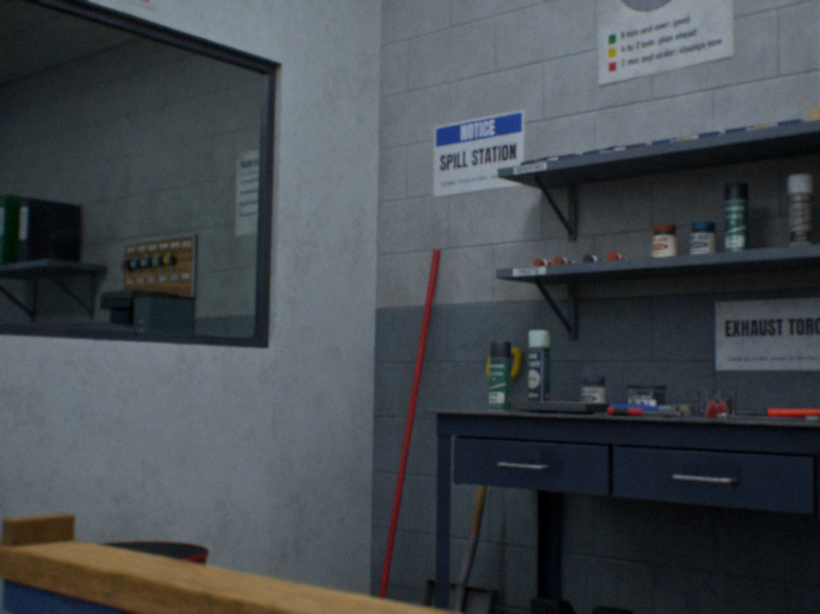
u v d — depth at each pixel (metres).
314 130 3.827
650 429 2.600
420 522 3.807
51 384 3.002
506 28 3.718
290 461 3.671
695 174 3.205
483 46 3.779
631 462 2.614
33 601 1.163
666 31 3.303
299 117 3.774
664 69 3.299
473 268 3.734
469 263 3.748
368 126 4.044
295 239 3.734
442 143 3.869
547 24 3.604
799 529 2.922
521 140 3.637
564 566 3.402
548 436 2.791
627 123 3.372
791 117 3.023
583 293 3.432
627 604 3.247
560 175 3.309
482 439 2.923
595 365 3.382
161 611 0.989
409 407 3.687
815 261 2.779
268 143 3.698
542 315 3.529
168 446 3.292
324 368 3.813
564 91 3.538
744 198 2.935
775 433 2.396
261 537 3.558
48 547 1.187
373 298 4.024
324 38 3.886
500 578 3.561
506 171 3.339
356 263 3.962
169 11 3.366
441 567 2.998
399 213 3.985
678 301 3.210
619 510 3.288
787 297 2.992
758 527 2.997
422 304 3.877
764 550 2.981
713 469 2.473
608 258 3.132
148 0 3.305
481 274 3.709
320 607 0.888
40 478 2.964
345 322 3.904
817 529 2.890
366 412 3.968
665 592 3.168
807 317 2.949
